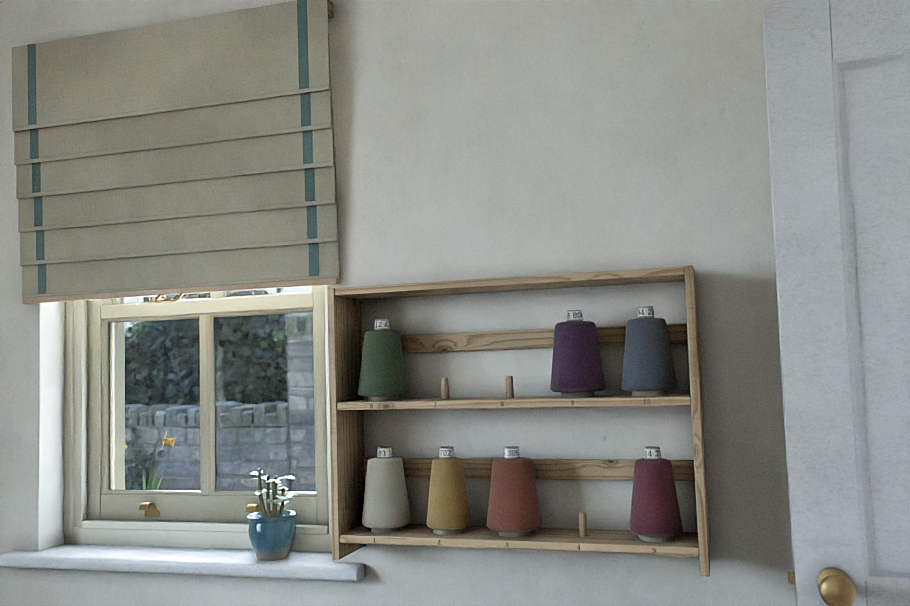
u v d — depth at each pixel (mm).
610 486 1715
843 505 1417
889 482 1408
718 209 1681
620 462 1699
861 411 1424
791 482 1444
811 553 1429
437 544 1671
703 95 1702
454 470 1713
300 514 2040
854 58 1449
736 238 1668
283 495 1957
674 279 1650
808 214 1457
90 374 2243
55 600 2103
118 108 2072
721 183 1683
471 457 1806
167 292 2033
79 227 2117
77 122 2105
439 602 1810
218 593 1970
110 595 2057
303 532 2008
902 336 1412
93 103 2095
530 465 1681
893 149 1432
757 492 1632
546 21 1808
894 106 1435
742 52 1685
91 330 2250
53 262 2134
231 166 1983
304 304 2067
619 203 1741
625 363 1624
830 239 1444
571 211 1770
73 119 2109
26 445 2156
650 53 1738
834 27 1461
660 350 1594
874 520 1412
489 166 1829
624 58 1754
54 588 2106
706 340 1675
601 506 1718
